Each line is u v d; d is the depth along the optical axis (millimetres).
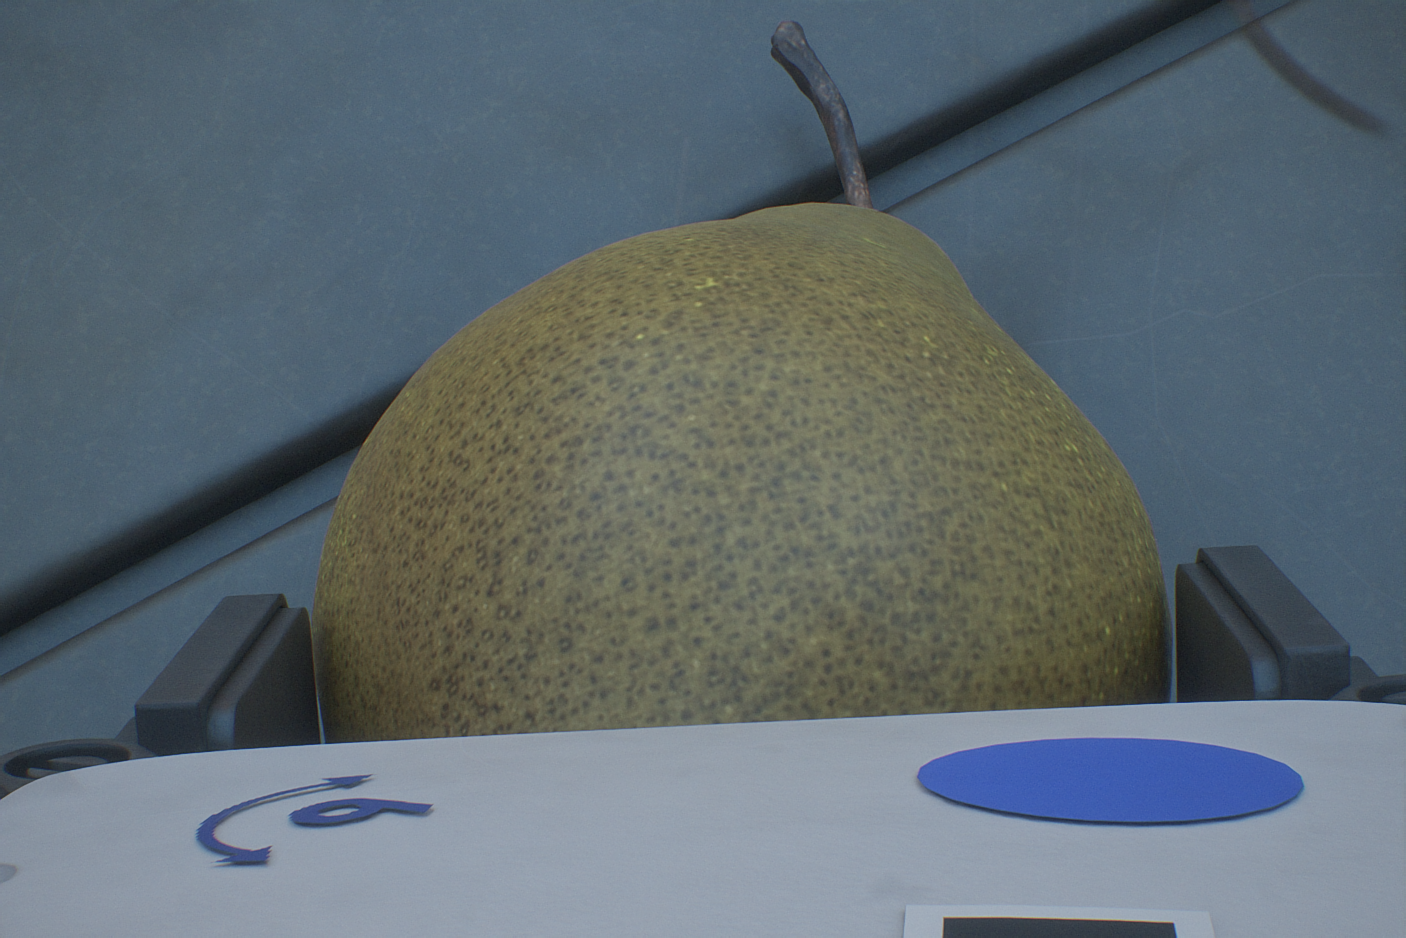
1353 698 187
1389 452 292
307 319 305
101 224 312
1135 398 296
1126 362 298
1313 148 310
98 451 299
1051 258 305
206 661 206
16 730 285
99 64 322
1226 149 310
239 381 302
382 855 131
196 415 300
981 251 305
